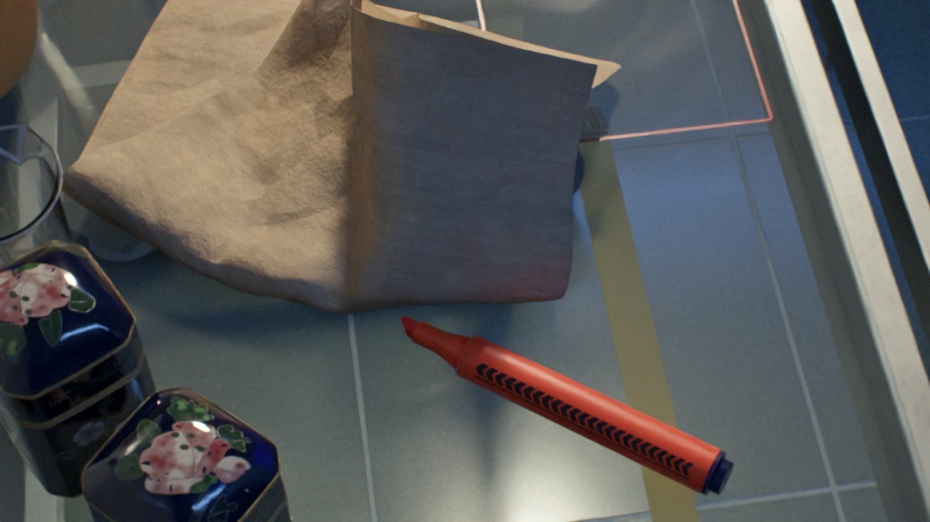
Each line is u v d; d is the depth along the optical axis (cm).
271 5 69.1
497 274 59.7
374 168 58.9
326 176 62.0
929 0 187.5
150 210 62.1
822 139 65.7
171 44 68.5
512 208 59.5
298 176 62.5
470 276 59.7
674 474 56.4
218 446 50.1
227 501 49.6
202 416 50.9
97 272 54.7
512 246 59.5
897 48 183.5
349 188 61.5
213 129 65.3
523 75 59.1
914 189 66.0
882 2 187.5
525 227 59.6
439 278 59.7
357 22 59.7
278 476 50.7
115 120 66.6
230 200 62.7
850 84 70.7
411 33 57.9
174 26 69.0
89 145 66.1
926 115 178.2
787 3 69.9
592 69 60.2
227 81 67.2
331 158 62.1
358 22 59.6
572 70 59.8
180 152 64.3
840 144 65.6
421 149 58.3
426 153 58.4
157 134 64.7
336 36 64.3
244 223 61.9
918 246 64.6
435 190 58.7
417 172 58.4
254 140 64.9
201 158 64.3
